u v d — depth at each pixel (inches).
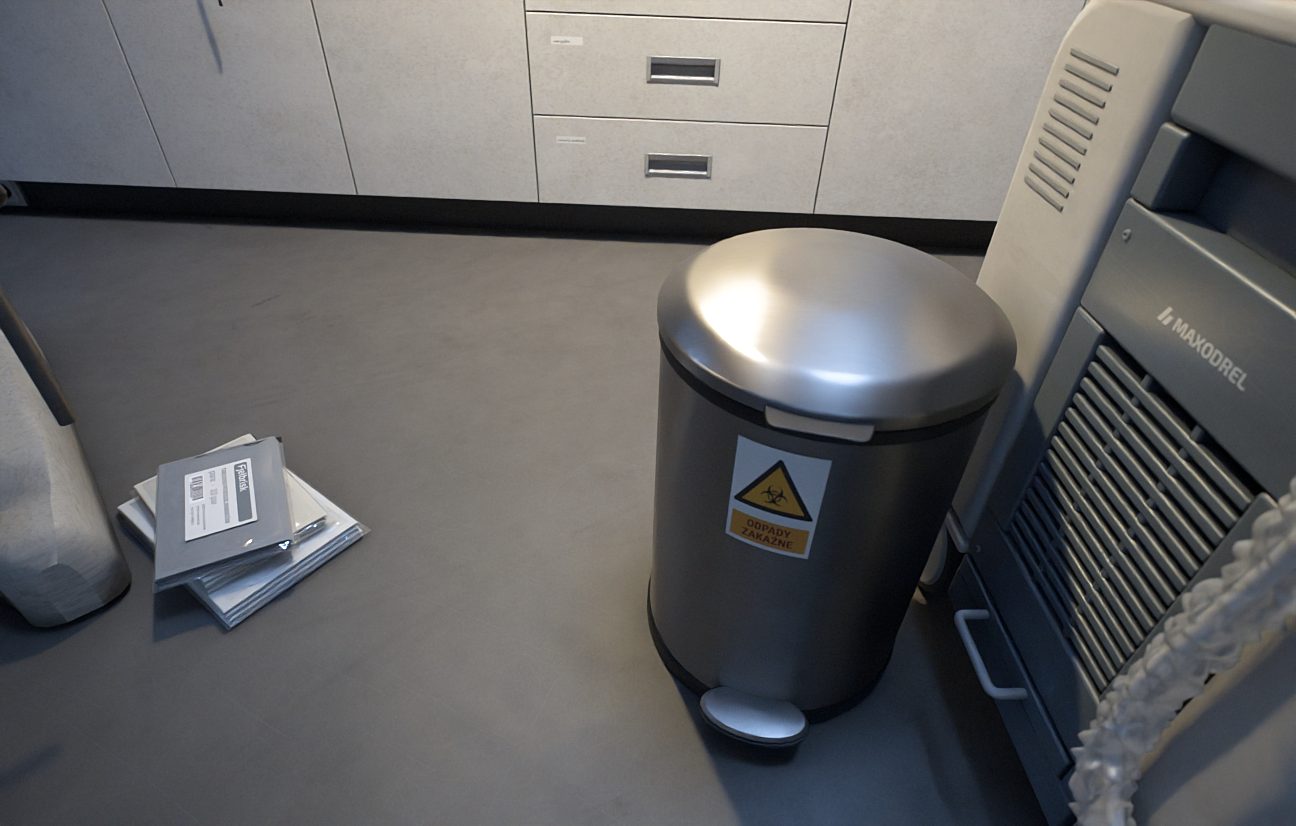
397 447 41.77
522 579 34.56
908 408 19.02
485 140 57.99
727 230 65.00
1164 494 18.06
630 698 29.90
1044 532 23.10
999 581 25.60
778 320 20.77
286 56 54.56
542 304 55.15
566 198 60.80
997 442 25.62
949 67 53.39
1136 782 18.64
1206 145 17.31
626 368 48.73
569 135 57.50
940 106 55.13
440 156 58.94
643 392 46.65
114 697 29.29
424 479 39.75
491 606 33.29
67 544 30.09
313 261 59.63
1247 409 15.48
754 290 21.94
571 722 29.01
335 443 41.89
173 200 65.11
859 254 23.75
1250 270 15.86
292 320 52.32
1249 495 15.65
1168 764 17.55
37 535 29.58
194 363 47.76
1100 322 20.23
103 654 30.79
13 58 55.35
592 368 48.61
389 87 55.70
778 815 26.45
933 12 51.19
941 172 58.29
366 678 30.27
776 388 19.42
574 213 64.51
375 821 25.89
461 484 39.52
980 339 20.82
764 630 25.51
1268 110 14.98
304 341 50.20
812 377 19.30
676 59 53.65
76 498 32.14
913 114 55.56
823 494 20.94
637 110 56.11
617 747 28.27
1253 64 15.34
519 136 57.70
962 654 32.01
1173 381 17.55
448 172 59.76
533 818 26.12
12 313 22.68
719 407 20.77
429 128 57.55
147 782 26.72
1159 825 17.84
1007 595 25.07
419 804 26.39
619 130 57.12
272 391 45.61
